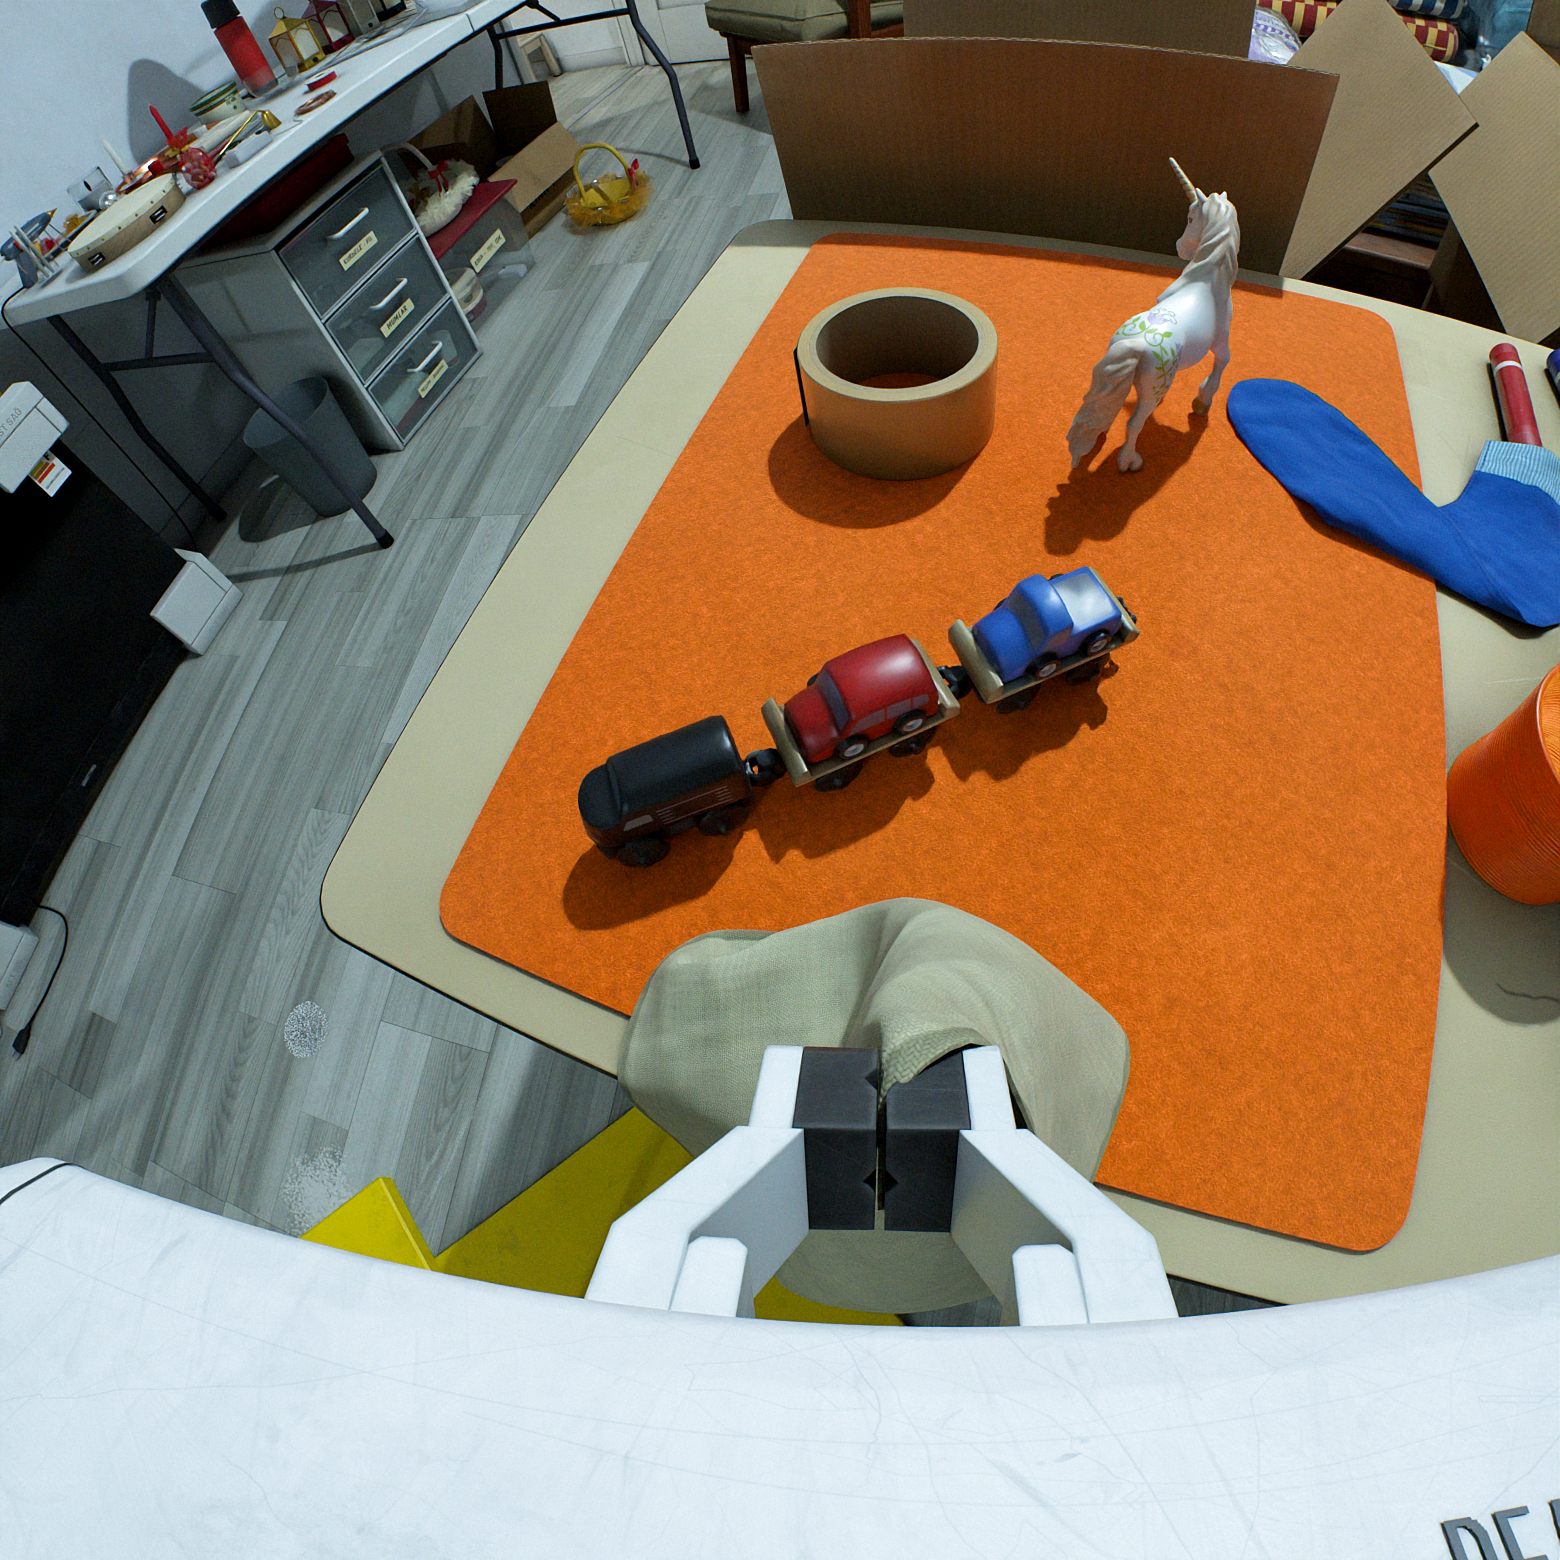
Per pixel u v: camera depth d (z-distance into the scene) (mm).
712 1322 53
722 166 2090
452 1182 940
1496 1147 192
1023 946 201
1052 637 258
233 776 1334
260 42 1398
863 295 362
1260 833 257
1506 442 297
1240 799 264
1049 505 341
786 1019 252
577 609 366
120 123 1206
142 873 1277
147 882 1265
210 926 1193
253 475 1796
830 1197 87
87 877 1304
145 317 1445
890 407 323
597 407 1599
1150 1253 60
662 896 291
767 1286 814
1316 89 315
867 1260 139
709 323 457
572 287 1879
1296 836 254
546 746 331
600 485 403
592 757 324
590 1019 277
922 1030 96
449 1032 1038
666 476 396
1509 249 405
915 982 125
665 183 2098
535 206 2046
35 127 1053
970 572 331
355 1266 57
